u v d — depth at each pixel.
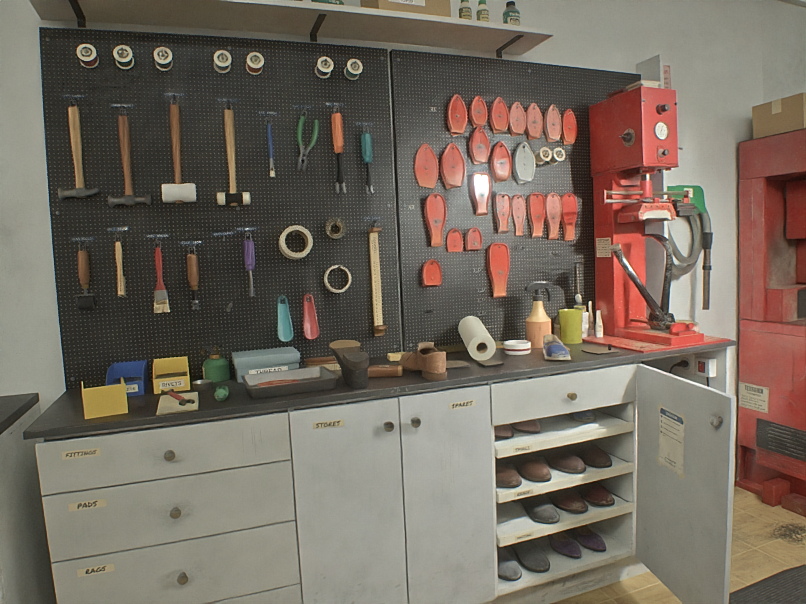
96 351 1.691
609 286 2.185
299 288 1.897
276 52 1.822
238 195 1.776
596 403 1.801
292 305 1.892
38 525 1.528
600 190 2.014
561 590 1.880
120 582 1.338
